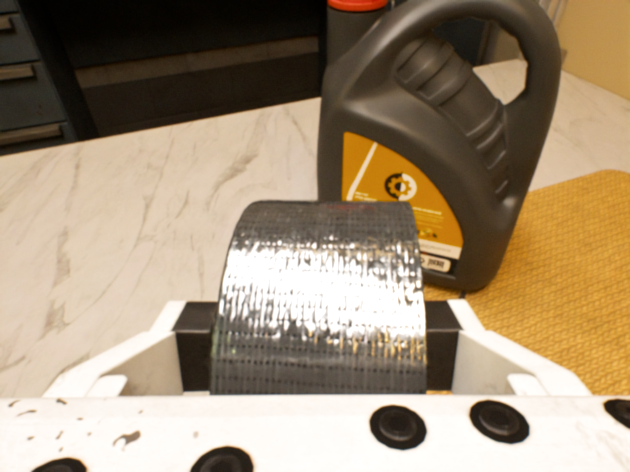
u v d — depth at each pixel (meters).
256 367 0.099
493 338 0.099
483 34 1.911
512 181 0.388
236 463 0.057
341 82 0.351
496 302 0.434
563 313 0.424
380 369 0.096
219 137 0.693
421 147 0.347
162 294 0.453
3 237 0.522
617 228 0.514
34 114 1.443
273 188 0.589
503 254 0.414
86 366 0.089
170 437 0.062
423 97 0.352
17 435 0.063
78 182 0.605
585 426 0.064
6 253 0.502
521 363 0.089
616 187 0.573
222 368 0.099
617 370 0.378
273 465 0.058
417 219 0.394
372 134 0.352
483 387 0.099
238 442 0.061
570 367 0.381
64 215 0.552
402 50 0.339
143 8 1.882
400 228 0.114
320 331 0.099
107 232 0.527
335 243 0.111
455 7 0.319
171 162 0.640
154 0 1.879
